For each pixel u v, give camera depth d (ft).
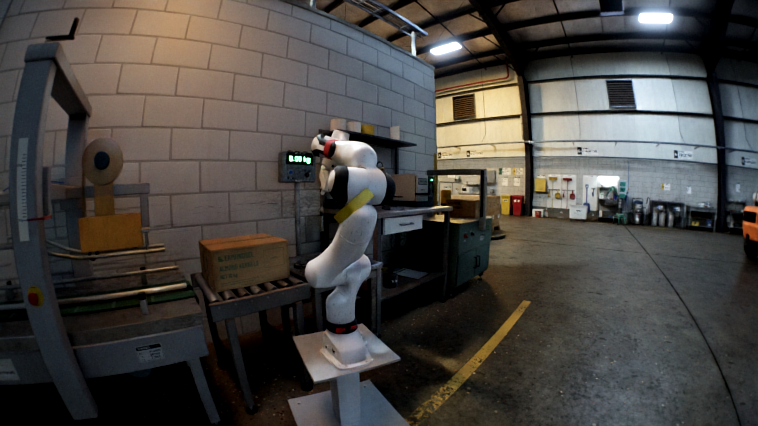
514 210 36.632
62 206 2.515
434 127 11.064
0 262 1.688
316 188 7.293
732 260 6.870
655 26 15.689
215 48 4.876
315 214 7.331
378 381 4.566
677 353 3.173
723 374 1.701
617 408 2.659
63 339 1.397
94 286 2.921
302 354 3.202
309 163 6.020
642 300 6.211
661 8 12.637
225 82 5.216
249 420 3.266
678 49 16.330
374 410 3.735
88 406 1.428
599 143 28.463
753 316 2.263
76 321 1.843
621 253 12.432
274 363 4.949
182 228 4.901
